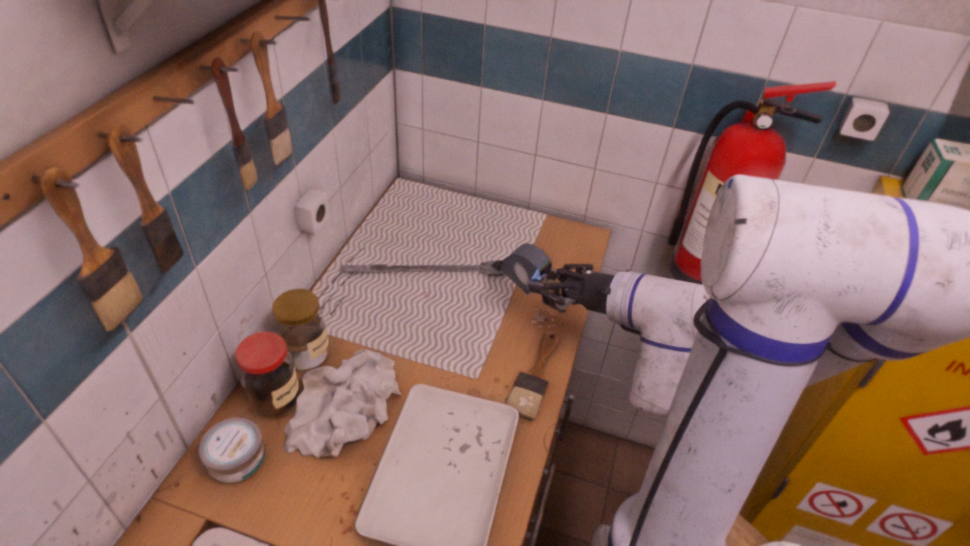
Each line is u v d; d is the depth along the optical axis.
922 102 1.209
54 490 0.836
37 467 0.798
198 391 1.094
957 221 0.540
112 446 0.921
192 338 1.039
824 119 1.287
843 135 1.296
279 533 1.008
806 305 0.560
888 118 1.247
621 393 2.046
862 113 1.220
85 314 0.809
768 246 0.540
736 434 0.660
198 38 0.877
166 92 0.819
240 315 1.160
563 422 1.434
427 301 1.393
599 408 2.133
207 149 0.953
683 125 1.391
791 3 1.173
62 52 0.686
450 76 1.495
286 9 1.022
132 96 0.768
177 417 1.055
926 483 1.271
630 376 1.979
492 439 1.150
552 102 1.456
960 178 1.174
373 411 1.139
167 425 1.035
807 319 0.569
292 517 1.028
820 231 0.537
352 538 1.009
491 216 1.622
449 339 1.317
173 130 0.874
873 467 1.290
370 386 1.194
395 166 1.709
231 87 0.969
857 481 1.332
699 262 1.409
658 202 1.538
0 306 0.692
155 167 0.860
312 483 1.072
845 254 0.534
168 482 1.059
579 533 1.951
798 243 0.538
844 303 0.553
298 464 1.096
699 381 0.666
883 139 1.276
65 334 0.786
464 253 1.513
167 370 0.998
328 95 1.261
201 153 0.942
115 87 0.765
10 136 0.654
